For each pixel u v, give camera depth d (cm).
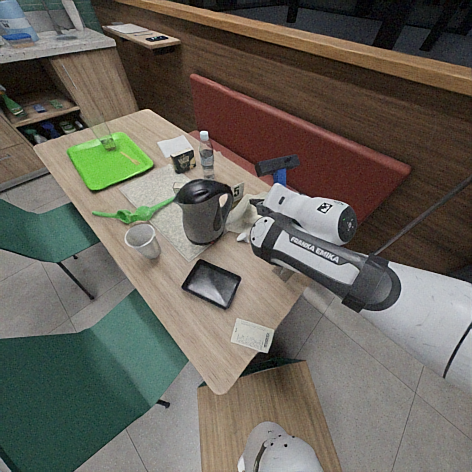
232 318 54.7
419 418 98.4
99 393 58.8
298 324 121.9
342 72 81.9
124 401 61.2
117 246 66.7
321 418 56.8
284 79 100.2
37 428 41.0
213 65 126.2
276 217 34.1
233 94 120.6
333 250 24.9
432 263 103.5
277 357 103.9
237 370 47.8
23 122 157.1
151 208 71.8
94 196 79.8
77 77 163.9
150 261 63.9
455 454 91.5
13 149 162.2
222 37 110.2
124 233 69.9
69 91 166.8
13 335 112.5
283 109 110.4
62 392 51.4
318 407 58.2
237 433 54.4
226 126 141.4
